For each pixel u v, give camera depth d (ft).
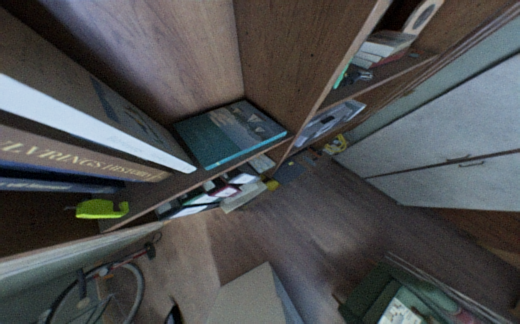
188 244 4.824
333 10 0.440
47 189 0.593
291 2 0.511
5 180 0.473
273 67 0.804
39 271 2.621
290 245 4.775
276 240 4.864
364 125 4.237
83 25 0.531
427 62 1.518
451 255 4.568
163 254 4.668
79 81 0.463
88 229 0.719
